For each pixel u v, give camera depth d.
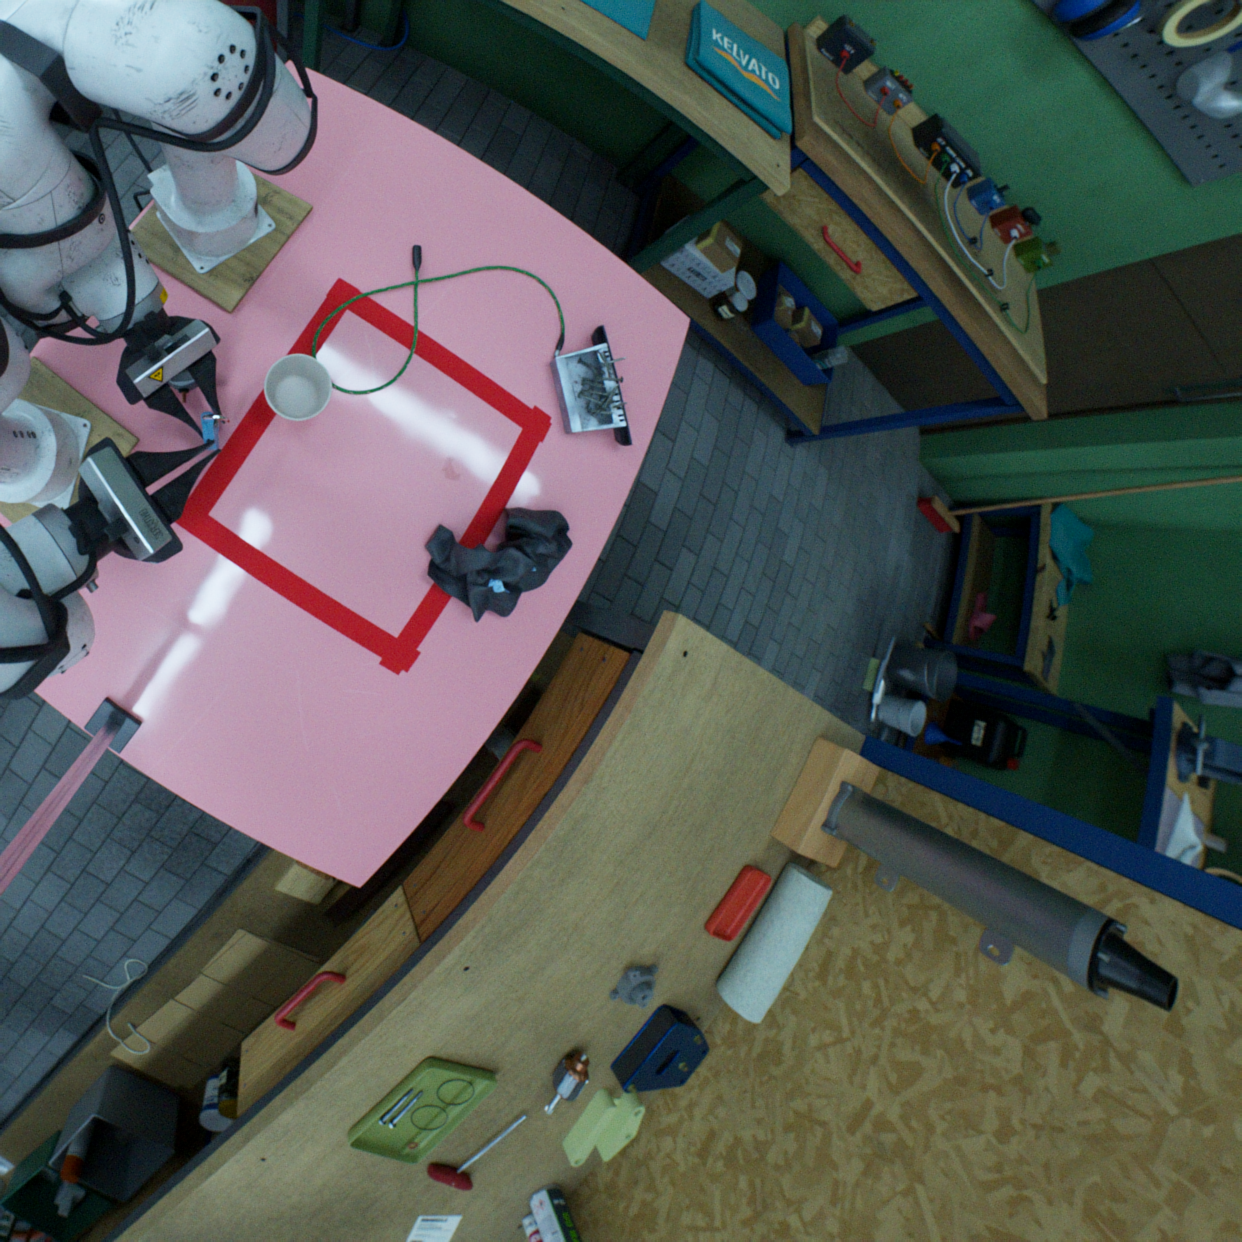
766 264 1.331
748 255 1.335
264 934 0.911
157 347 0.465
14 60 0.200
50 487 0.534
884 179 0.581
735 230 1.355
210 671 0.555
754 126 0.644
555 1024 0.314
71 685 0.547
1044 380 0.493
